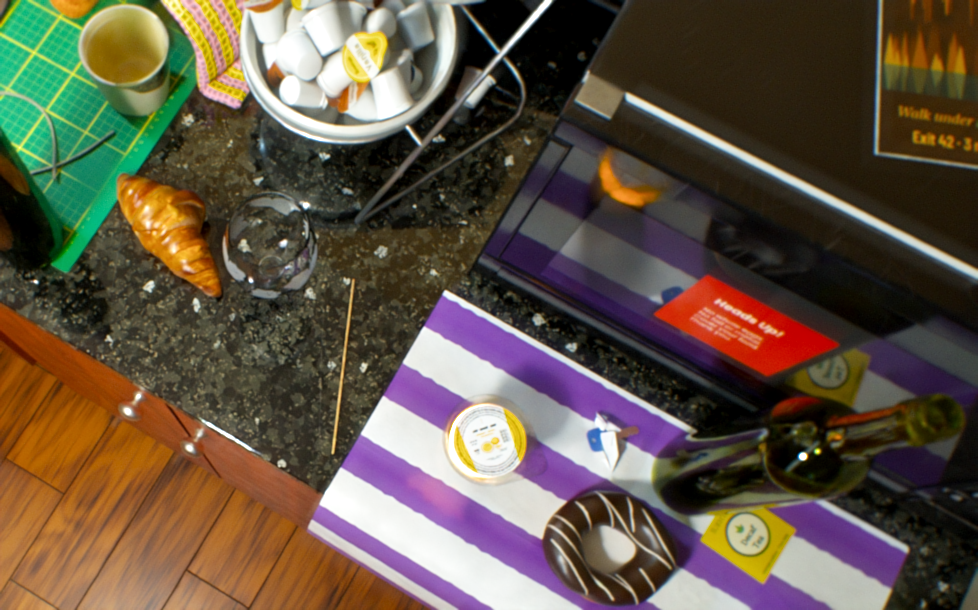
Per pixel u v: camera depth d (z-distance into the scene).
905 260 0.487
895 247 0.489
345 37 0.703
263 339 0.775
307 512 1.135
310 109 0.728
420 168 0.808
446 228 0.796
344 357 0.765
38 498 1.641
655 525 0.702
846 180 0.492
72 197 0.803
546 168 0.563
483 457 0.687
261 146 0.815
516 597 0.722
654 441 0.752
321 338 0.775
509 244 0.688
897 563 0.728
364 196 0.803
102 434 1.667
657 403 0.760
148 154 0.812
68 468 1.653
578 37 0.835
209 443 1.006
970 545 0.731
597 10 0.841
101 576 1.610
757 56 0.509
